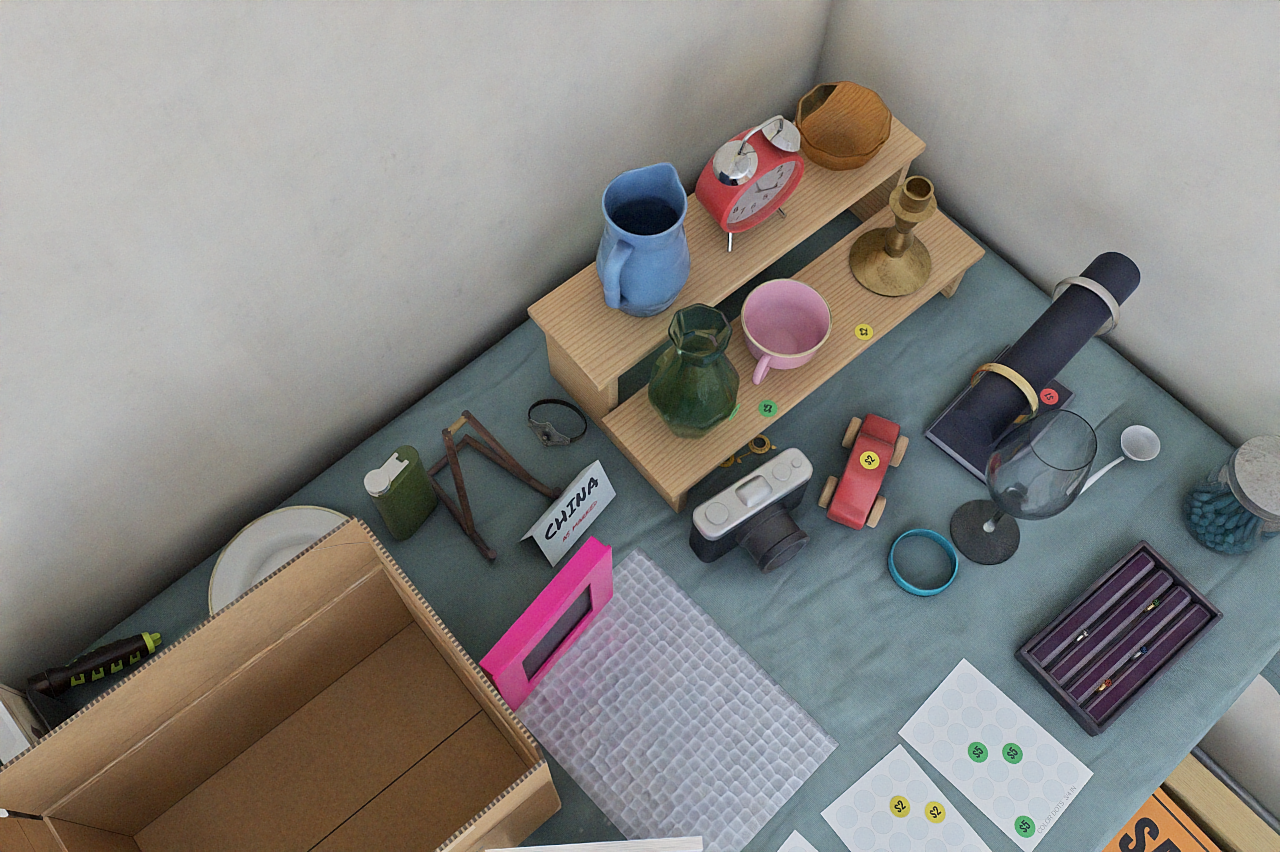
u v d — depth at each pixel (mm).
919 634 1117
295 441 1139
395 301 1086
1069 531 1165
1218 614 1109
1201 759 1692
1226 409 1208
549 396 1222
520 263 1203
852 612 1125
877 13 1237
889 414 1218
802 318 1154
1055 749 1072
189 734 942
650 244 977
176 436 995
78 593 1062
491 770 1049
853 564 1146
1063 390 1220
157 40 699
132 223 788
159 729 898
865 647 1111
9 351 793
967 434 1049
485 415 1211
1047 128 1152
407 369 1193
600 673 1096
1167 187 1083
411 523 1131
